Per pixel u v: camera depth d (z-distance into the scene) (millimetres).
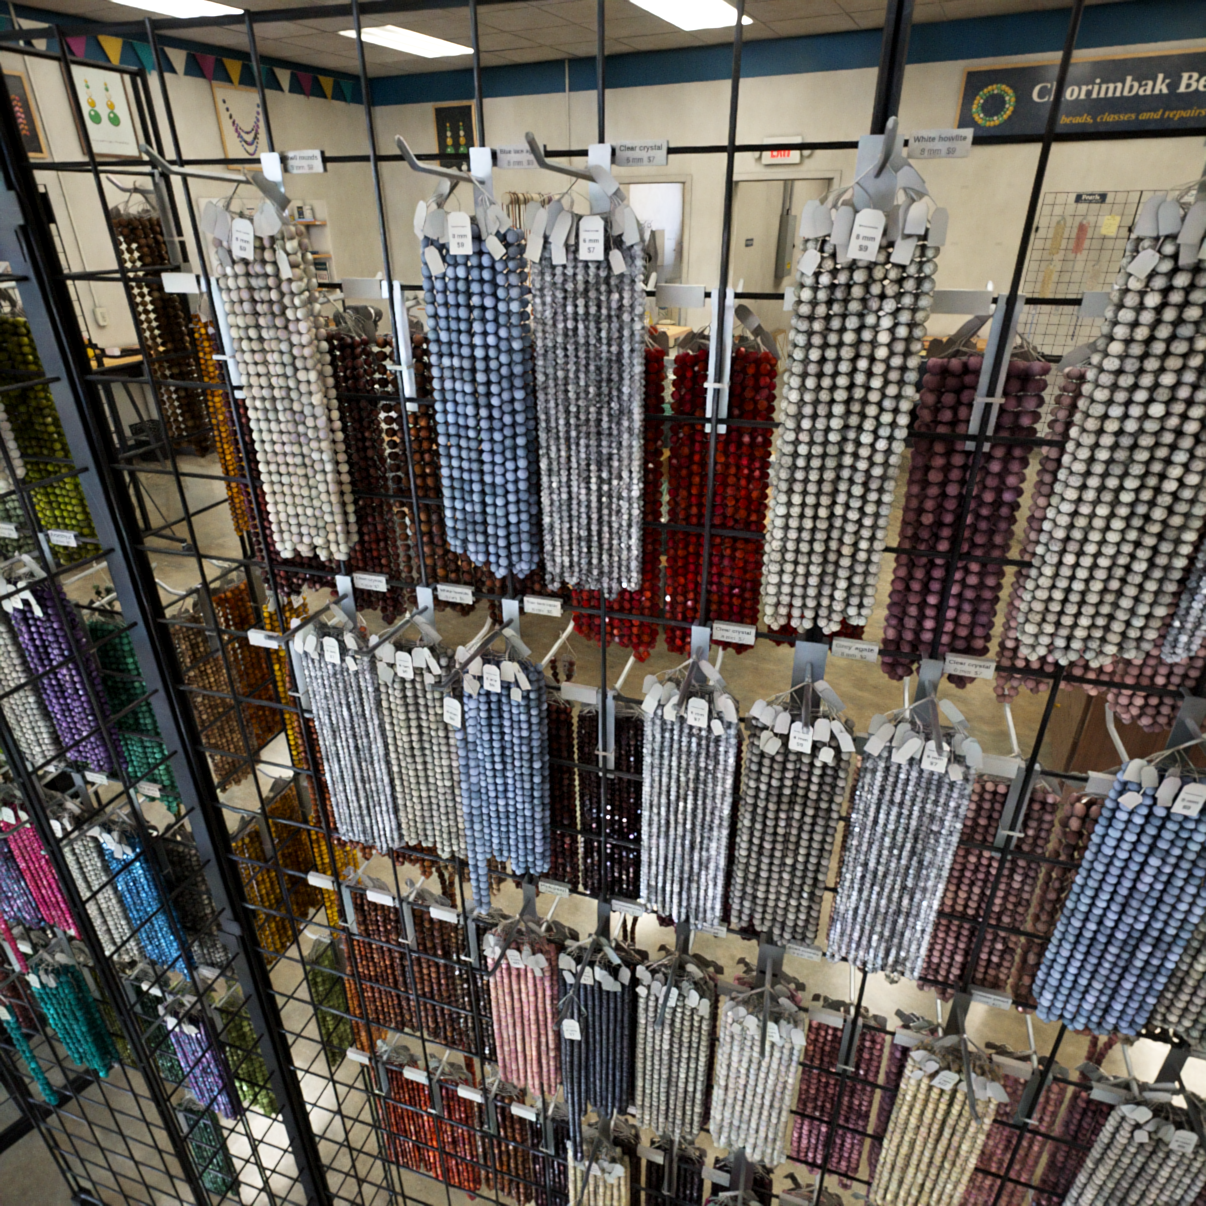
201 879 954
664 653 3544
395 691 627
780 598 492
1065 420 464
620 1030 735
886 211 391
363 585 645
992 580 506
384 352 575
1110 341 391
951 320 6477
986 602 514
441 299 478
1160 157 5509
